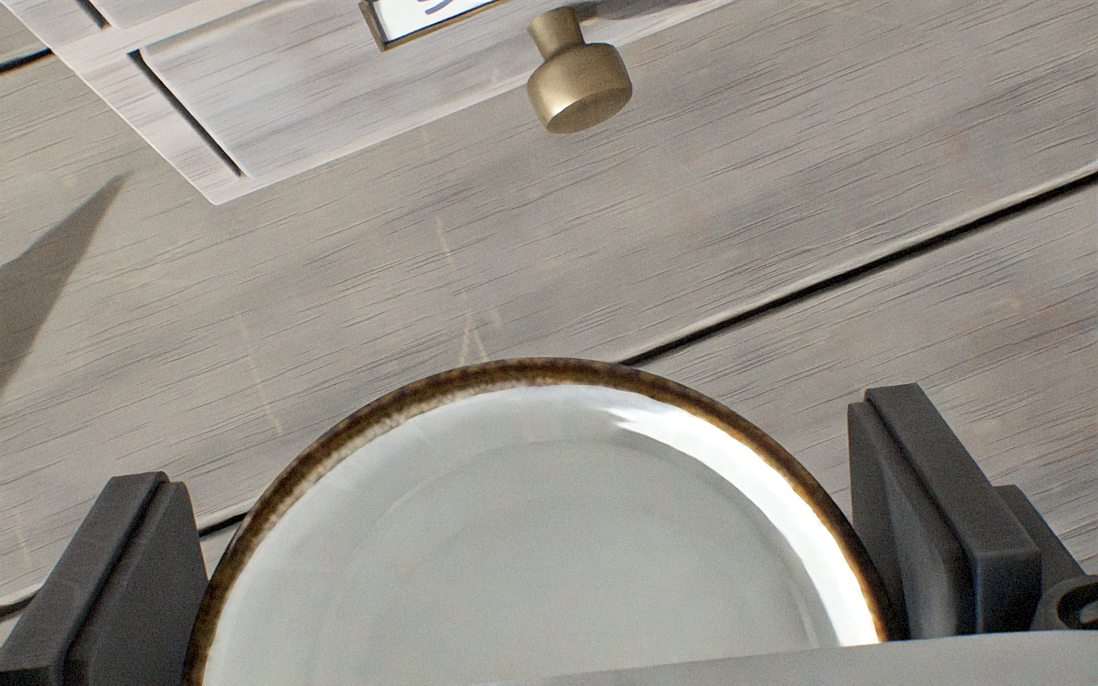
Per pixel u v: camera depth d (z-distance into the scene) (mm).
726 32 396
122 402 387
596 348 382
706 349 381
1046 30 391
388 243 391
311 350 387
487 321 385
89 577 130
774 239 385
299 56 322
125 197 397
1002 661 81
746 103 392
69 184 398
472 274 388
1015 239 382
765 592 166
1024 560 115
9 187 399
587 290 385
